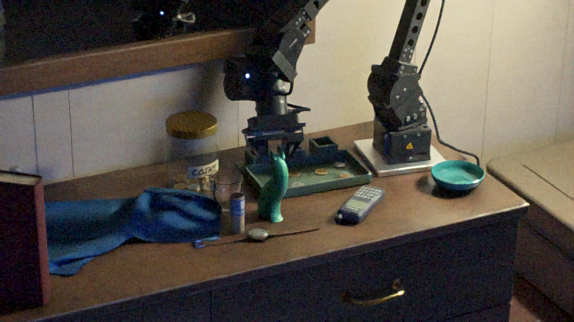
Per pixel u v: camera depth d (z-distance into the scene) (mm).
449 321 2785
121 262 2517
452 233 2696
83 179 2800
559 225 2951
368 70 3032
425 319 2754
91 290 2432
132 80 2791
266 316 2577
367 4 2963
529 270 3084
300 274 2572
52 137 2764
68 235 2596
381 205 2722
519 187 3065
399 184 2802
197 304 2497
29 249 2340
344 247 2579
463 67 3142
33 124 2736
